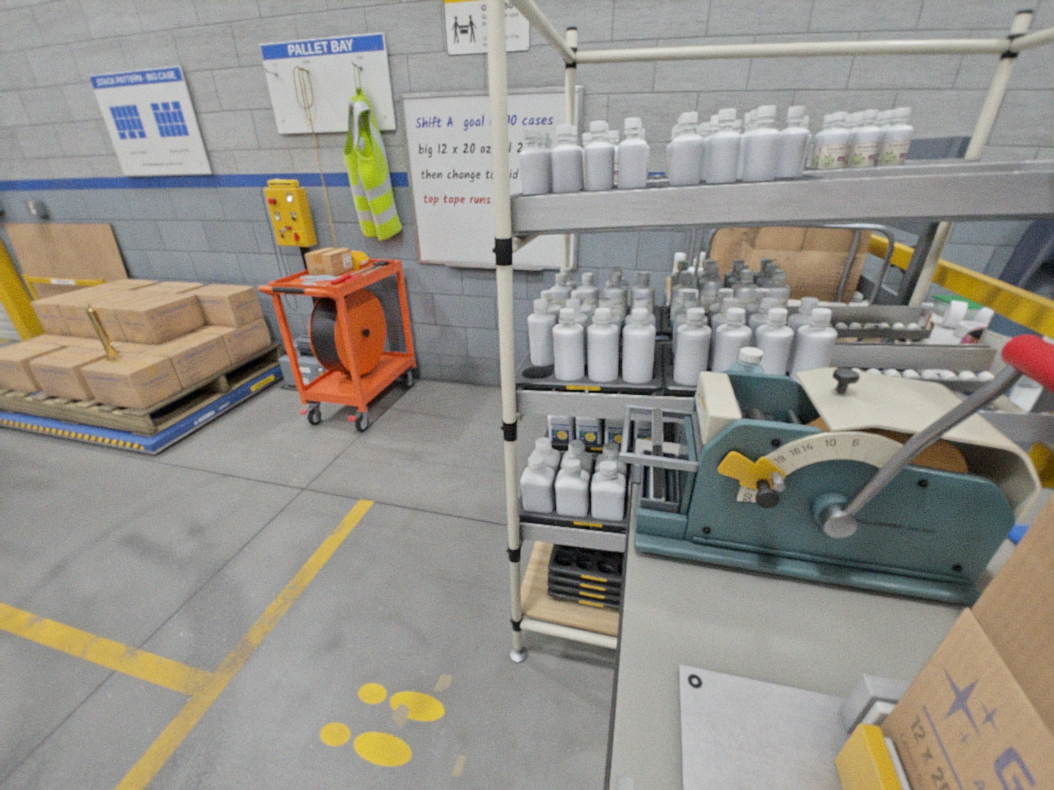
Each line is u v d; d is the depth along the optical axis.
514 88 2.161
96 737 1.162
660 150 2.140
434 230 2.573
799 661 0.476
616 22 1.949
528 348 2.797
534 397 0.954
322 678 1.314
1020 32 0.956
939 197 0.634
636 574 0.581
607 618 1.284
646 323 0.949
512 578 1.198
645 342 0.893
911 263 1.291
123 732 1.175
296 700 1.258
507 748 1.155
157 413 2.531
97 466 2.229
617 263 2.433
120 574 1.640
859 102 1.879
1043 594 0.241
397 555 1.729
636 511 0.654
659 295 2.459
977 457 0.545
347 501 2.002
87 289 2.881
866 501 0.476
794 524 0.547
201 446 2.387
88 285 3.273
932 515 0.498
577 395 0.927
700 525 0.581
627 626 0.516
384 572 1.658
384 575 1.646
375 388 2.518
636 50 1.146
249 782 1.084
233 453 2.330
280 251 2.749
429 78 2.225
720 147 0.729
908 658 0.476
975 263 2.042
